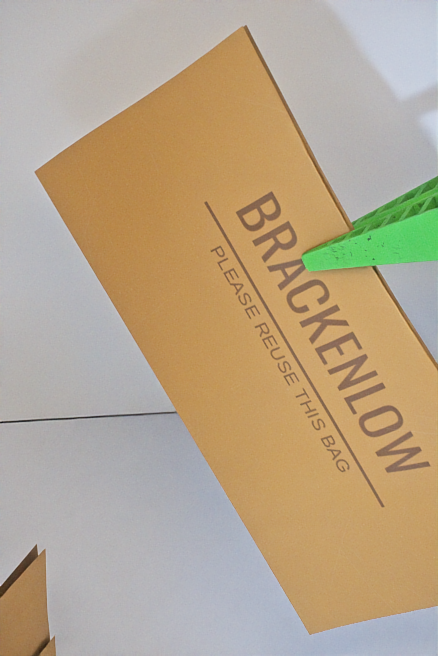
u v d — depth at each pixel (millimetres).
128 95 864
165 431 1076
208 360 742
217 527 1005
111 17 822
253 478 760
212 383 748
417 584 724
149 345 763
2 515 1006
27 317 997
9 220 928
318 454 726
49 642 836
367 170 931
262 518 769
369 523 725
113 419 1083
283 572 777
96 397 1069
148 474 1041
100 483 1033
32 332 1008
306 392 712
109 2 814
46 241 945
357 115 896
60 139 883
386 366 677
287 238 678
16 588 762
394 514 713
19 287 974
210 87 667
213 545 992
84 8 815
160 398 1078
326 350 693
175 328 747
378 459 704
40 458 1050
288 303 695
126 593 958
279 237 681
